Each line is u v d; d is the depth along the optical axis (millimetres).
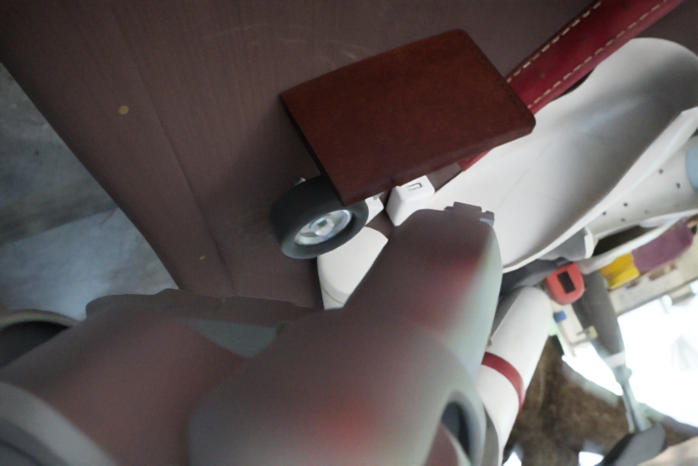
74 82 112
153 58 121
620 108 228
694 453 1709
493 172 287
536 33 155
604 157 244
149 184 184
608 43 139
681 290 3979
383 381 63
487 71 145
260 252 315
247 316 118
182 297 129
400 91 149
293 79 157
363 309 84
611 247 488
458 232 109
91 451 57
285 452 51
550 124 243
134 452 59
